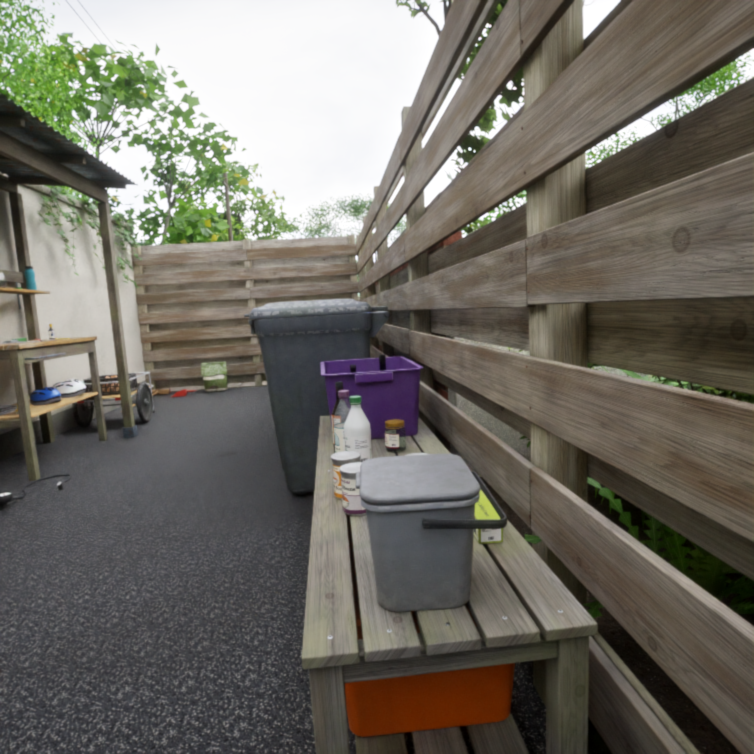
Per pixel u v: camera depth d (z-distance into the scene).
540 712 1.201
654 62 0.640
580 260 0.871
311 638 0.754
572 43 1.013
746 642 0.553
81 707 1.293
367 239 5.737
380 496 0.768
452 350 1.841
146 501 2.798
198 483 3.061
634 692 0.814
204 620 1.655
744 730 0.561
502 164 1.209
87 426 4.993
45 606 1.781
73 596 1.841
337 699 0.741
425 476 0.847
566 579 1.161
